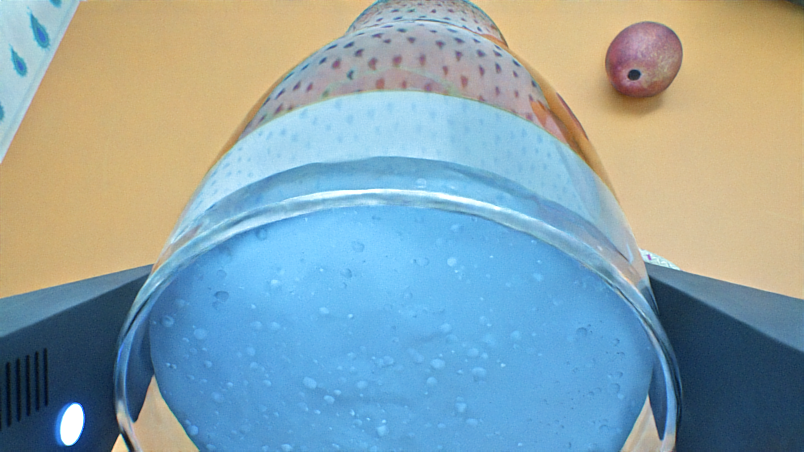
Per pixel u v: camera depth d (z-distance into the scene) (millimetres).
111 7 756
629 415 88
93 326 75
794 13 624
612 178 514
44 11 697
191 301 80
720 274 449
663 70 523
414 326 79
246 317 81
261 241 74
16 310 69
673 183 505
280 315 80
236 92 631
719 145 525
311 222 72
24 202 563
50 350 66
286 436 94
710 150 523
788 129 529
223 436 94
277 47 672
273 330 81
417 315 78
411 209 70
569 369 82
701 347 72
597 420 88
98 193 561
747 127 535
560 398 86
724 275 448
